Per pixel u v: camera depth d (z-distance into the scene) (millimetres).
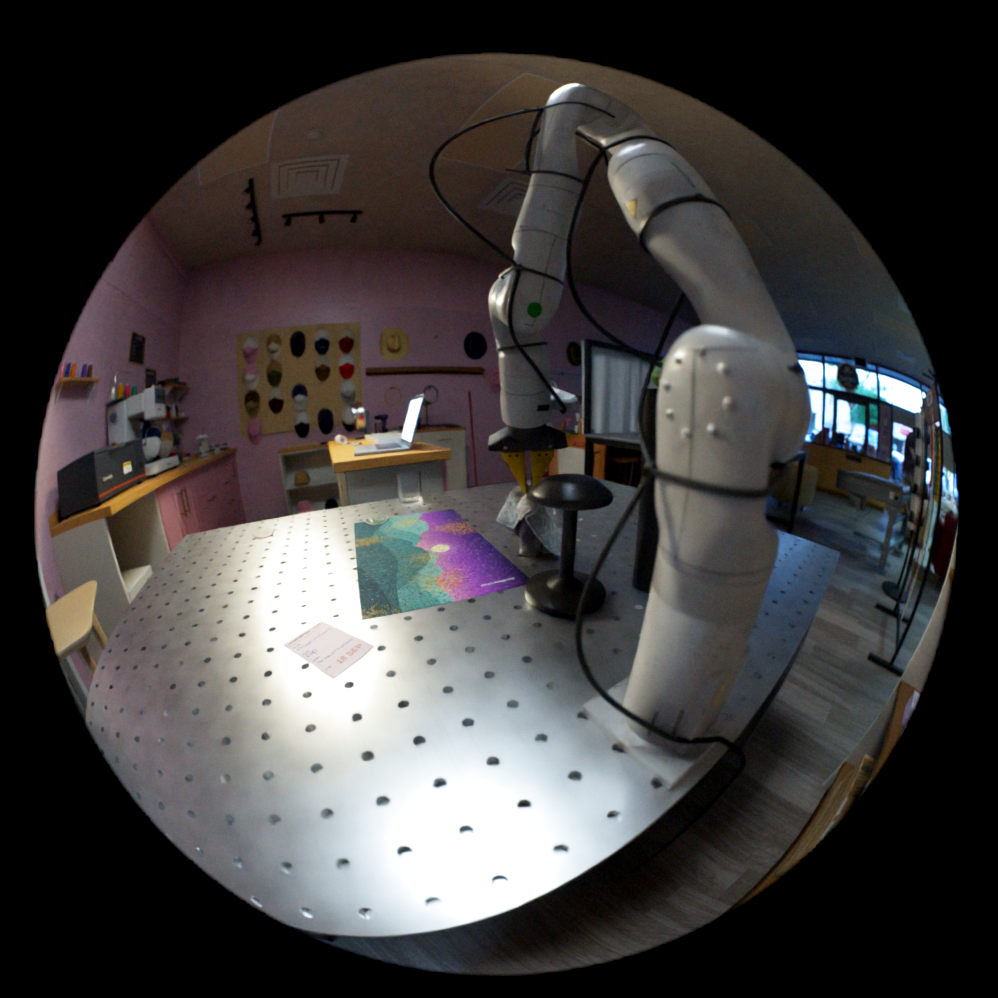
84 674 460
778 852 299
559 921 367
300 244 2406
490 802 209
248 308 2475
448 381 3794
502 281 356
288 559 650
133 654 279
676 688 216
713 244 163
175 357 2132
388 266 3050
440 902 122
